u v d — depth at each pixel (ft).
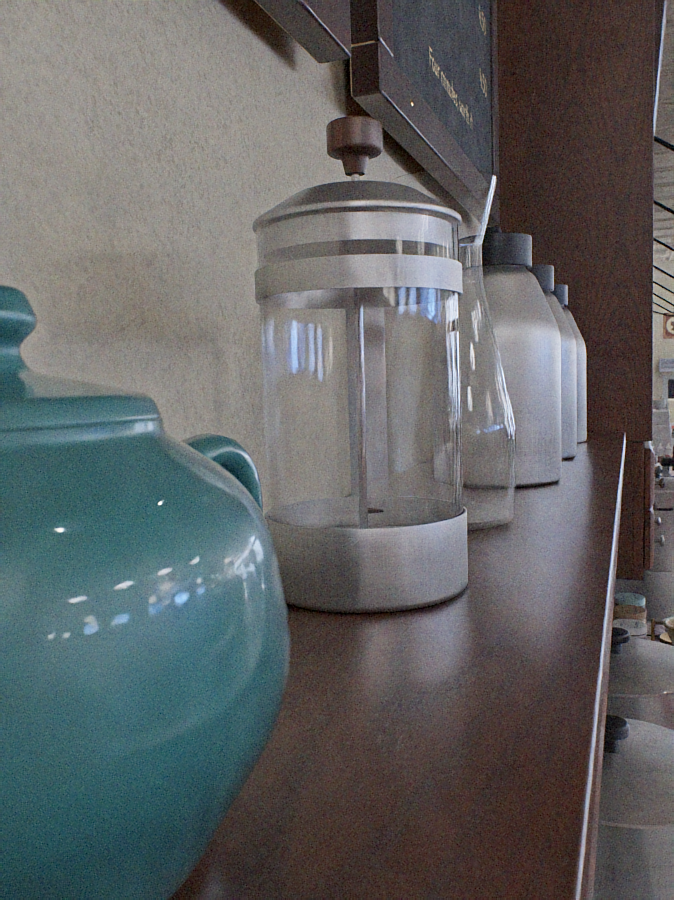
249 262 1.873
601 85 4.870
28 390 0.489
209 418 1.697
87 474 0.459
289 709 0.853
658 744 2.644
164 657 0.434
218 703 0.461
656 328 42.463
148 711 0.425
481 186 3.888
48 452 0.463
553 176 5.018
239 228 1.825
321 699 0.877
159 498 0.471
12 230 1.155
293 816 0.642
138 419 0.526
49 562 0.408
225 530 0.497
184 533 0.465
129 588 0.426
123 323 1.408
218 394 1.733
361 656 1.010
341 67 2.465
